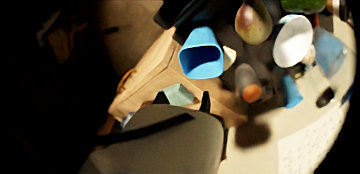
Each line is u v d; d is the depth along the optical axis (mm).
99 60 1842
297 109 193
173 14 228
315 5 54
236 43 229
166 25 247
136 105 413
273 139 206
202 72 186
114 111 607
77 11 1250
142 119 59
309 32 104
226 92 340
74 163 900
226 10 192
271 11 160
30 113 761
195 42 155
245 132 328
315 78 170
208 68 188
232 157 279
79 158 1175
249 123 345
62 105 1724
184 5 211
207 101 78
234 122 351
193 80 261
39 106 1120
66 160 764
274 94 296
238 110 332
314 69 187
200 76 181
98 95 2691
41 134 739
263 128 274
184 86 262
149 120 57
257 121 319
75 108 1979
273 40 149
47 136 874
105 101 2745
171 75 248
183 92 248
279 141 178
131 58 1574
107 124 739
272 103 311
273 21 170
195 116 57
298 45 145
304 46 128
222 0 183
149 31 1235
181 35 250
